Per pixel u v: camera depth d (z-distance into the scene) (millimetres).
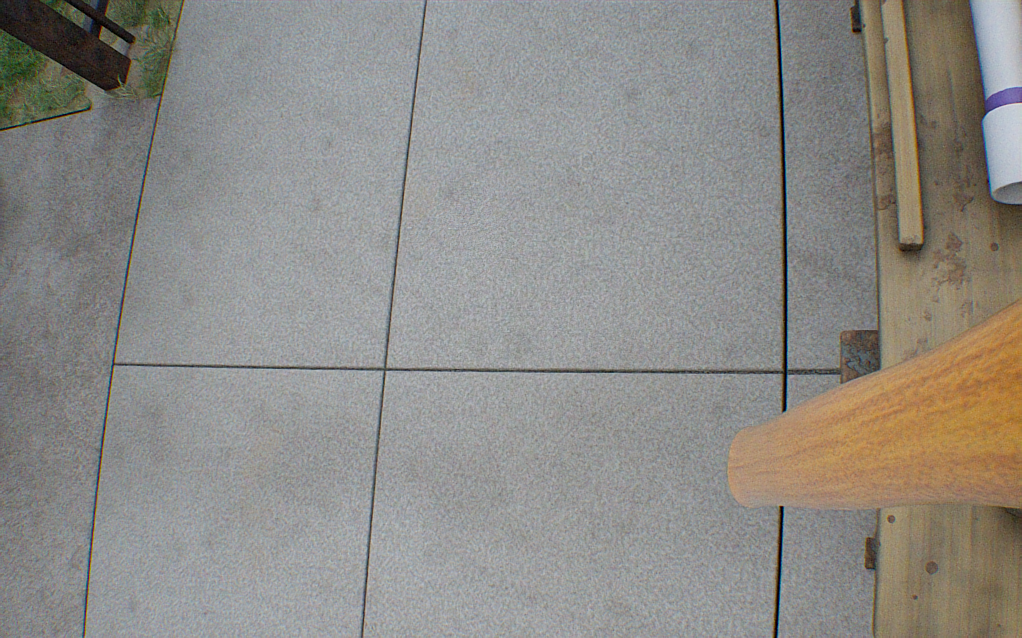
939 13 429
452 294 1366
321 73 1572
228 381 1491
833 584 1068
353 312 1426
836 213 1175
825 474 160
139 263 1638
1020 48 375
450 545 1274
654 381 1218
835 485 155
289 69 1605
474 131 1420
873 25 441
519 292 1325
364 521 1334
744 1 1296
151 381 1559
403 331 1383
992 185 376
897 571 380
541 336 1296
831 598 1065
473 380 1320
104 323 1639
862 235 1155
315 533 1361
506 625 1215
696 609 1126
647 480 1190
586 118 1350
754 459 252
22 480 1640
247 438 1449
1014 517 365
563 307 1293
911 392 111
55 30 1594
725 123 1264
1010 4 381
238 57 1665
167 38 1735
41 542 1584
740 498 303
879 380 132
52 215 1777
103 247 1689
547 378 1278
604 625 1165
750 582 1108
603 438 1227
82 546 1540
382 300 1411
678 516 1163
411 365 1365
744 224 1220
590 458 1227
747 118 1253
